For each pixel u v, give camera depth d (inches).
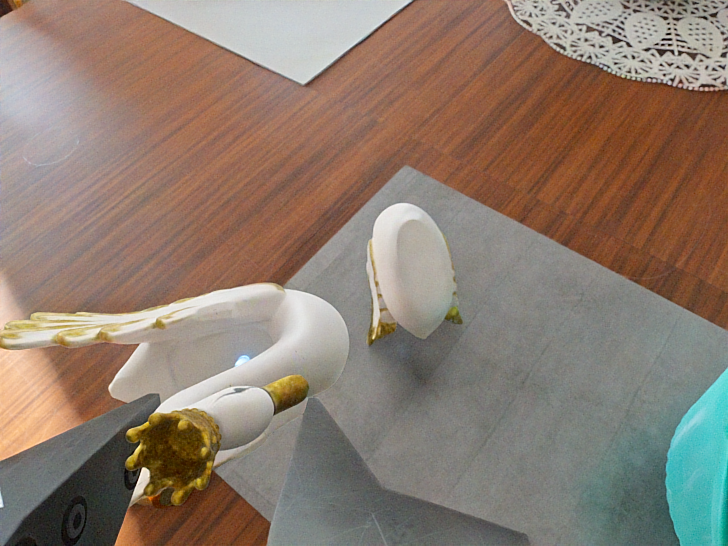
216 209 17.40
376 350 14.28
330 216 17.00
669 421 12.85
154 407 5.06
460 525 3.13
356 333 14.59
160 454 4.33
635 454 12.47
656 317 14.39
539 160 17.88
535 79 20.20
